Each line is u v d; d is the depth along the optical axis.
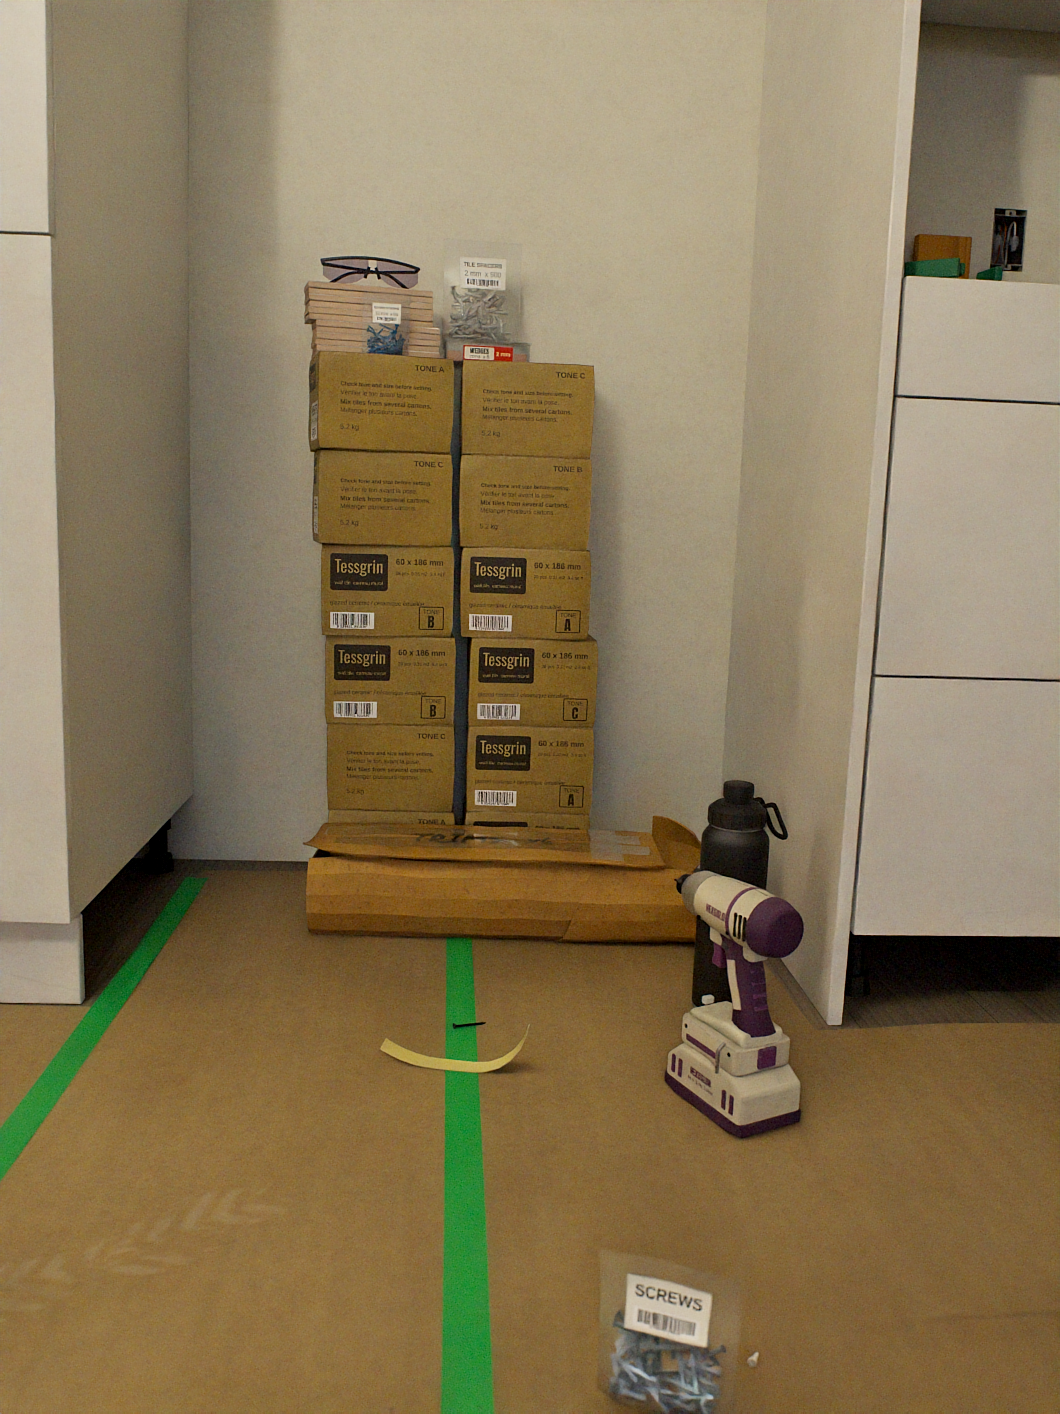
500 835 1.724
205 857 1.972
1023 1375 0.821
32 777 1.300
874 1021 1.416
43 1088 1.182
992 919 1.387
